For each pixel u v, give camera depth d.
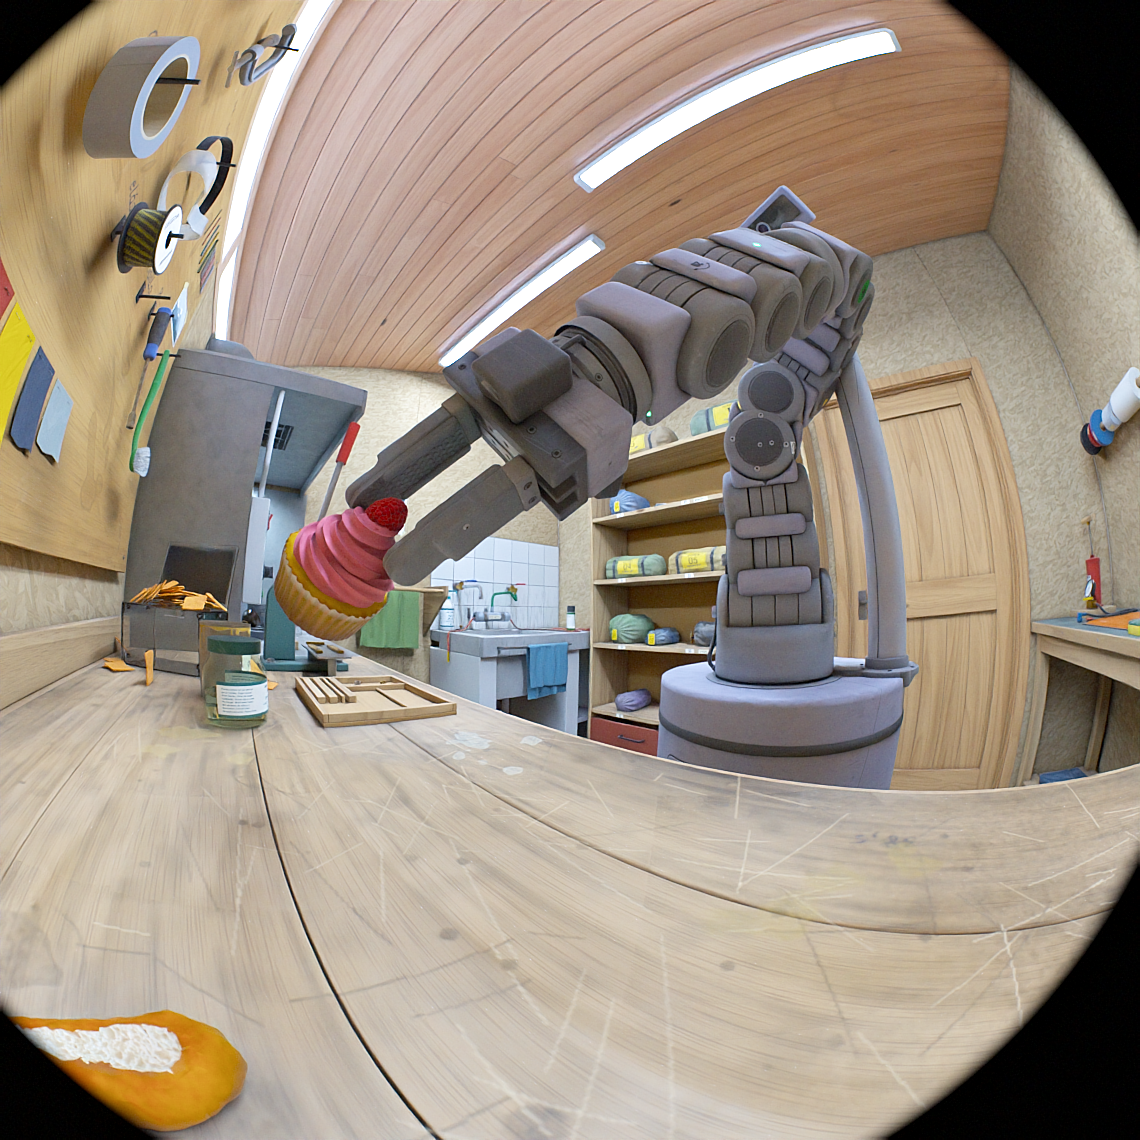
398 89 0.514
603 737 2.036
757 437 0.411
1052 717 0.461
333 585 0.172
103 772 0.142
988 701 0.813
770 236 0.221
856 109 0.380
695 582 2.111
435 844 0.181
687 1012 0.059
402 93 0.531
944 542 1.115
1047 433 0.580
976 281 0.733
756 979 0.064
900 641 0.309
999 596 0.845
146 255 0.218
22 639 0.178
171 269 0.406
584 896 0.136
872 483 0.349
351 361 2.018
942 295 0.933
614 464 0.194
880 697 0.268
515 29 0.368
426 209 1.037
